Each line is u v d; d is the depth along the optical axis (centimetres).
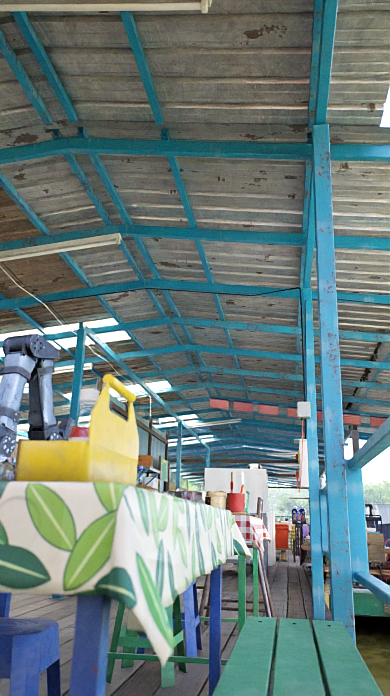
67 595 570.3
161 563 73.7
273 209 414.7
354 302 520.2
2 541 61.0
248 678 103.8
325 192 275.4
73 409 596.5
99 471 75.4
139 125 341.9
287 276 520.7
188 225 451.9
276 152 328.9
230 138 341.4
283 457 1923.8
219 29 268.5
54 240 459.1
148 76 295.9
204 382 958.7
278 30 264.7
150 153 344.6
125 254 505.4
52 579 58.7
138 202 428.6
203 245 481.8
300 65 282.1
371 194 376.5
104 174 390.0
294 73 287.6
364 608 641.8
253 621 164.0
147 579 55.7
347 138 327.0
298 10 256.3
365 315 582.8
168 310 653.2
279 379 892.1
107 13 272.6
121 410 780.0
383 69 277.7
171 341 757.2
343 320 605.8
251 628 153.0
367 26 256.2
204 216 434.6
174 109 325.3
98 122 344.9
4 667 130.5
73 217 449.9
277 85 296.8
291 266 496.9
